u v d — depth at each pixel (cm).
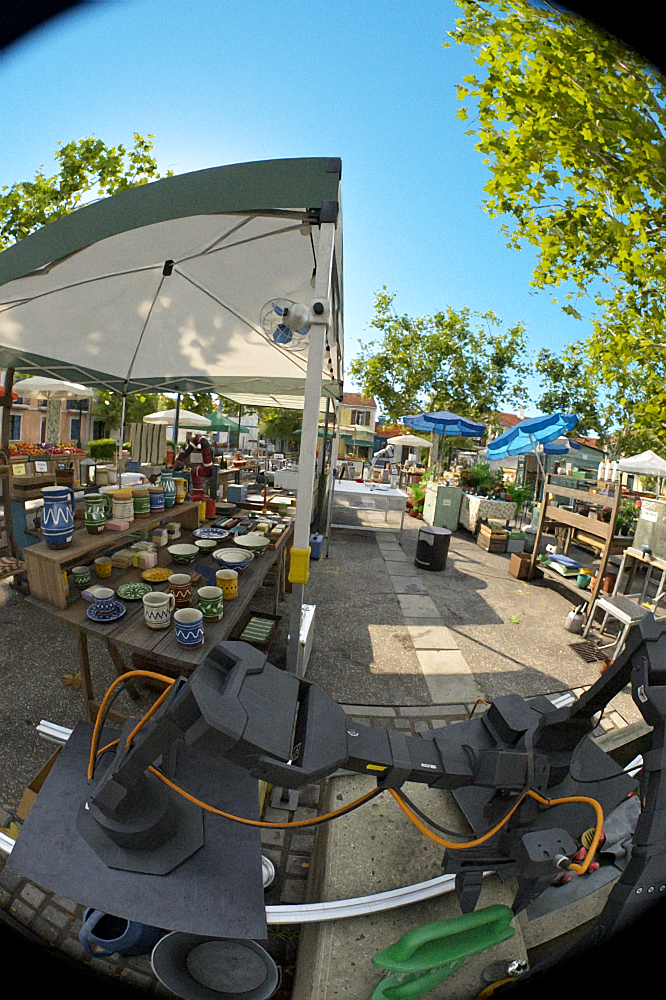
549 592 283.1
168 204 59.4
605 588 217.3
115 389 356.1
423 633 217.4
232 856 23.3
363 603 265.0
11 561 165.2
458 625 227.8
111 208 60.9
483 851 15.1
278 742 17.2
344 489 471.1
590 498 227.7
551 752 33.2
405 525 585.7
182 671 131.6
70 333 214.8
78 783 27.2
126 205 60.4
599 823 7.9
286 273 139.0
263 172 57.4
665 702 13.0
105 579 103.6
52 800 21.3
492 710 52.1
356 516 636.6
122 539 285.9
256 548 145.3
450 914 12.6
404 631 220.3
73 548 85.4
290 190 57.9
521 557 344.8
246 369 345.0
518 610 248.0
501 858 12.6
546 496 305.1
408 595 285.0
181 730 18.8
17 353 195.1
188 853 21.7
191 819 28.0
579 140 113.0
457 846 13.0
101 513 103.0
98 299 196.0
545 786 17.7
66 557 79.2
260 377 362.9
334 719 21.4
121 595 92.2
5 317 145.6
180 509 160.3
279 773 15.5
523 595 280.0
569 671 150.7
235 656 22.4
